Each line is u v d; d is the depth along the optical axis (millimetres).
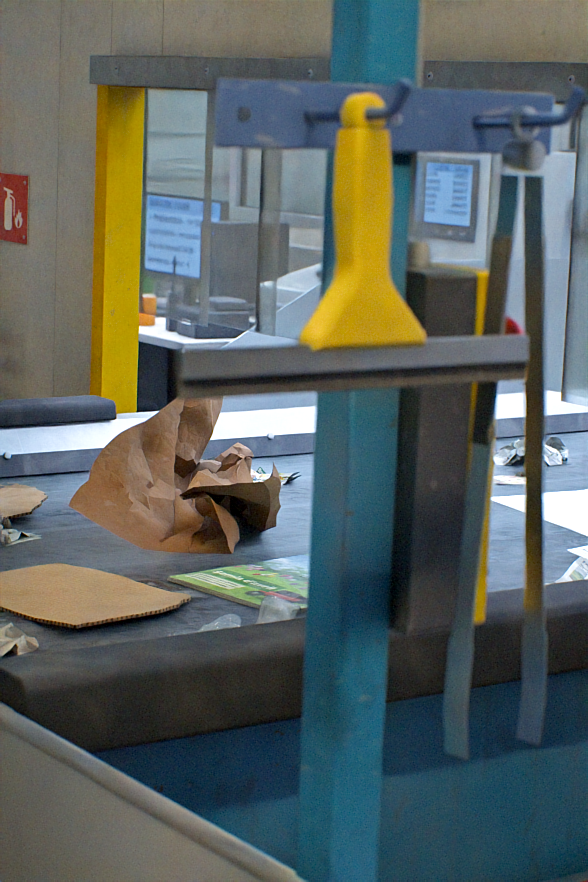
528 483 1308
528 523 1313
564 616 2044
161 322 6789
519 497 3137
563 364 3816
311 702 1332
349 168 1164
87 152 3375
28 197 3550
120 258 3360
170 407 2822
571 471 3387
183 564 2601
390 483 1304
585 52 2400
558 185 5818
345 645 1304
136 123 3336
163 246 7285
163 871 1471
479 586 1339
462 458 1313
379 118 1156
